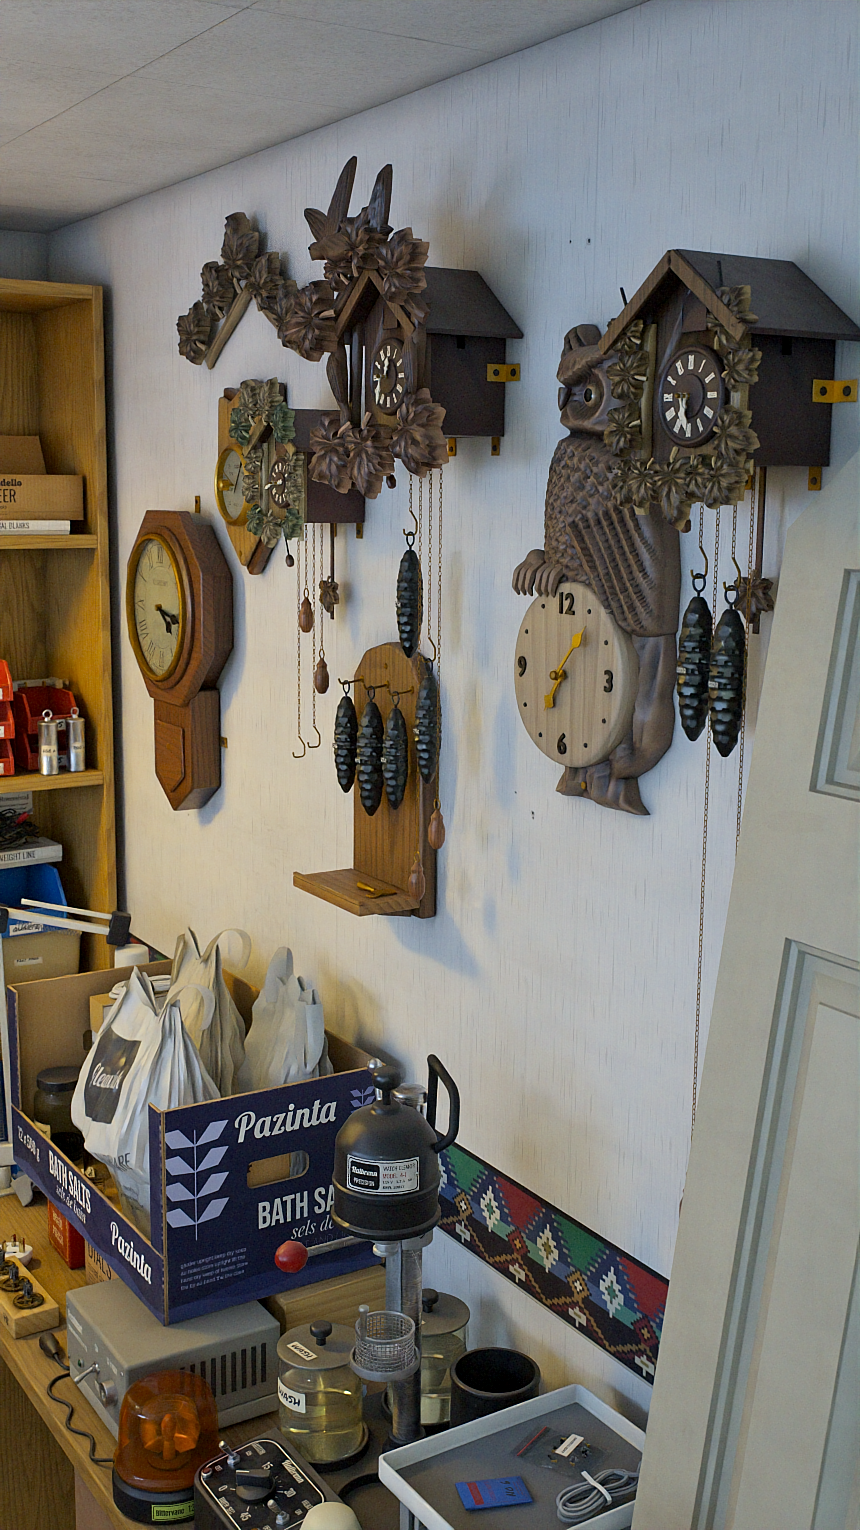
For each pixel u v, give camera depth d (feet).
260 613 7.491
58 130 6.732
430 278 5.576
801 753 4.247
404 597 5.893
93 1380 6.250
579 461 5.044
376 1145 5.116
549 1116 5.799
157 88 5.997
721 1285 4.365
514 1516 4.907
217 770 7.994
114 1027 6.920
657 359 4.460
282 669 7.343
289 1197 6.423
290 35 5.270
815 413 4.329
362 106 6.245
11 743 9.318
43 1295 7.033
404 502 6.311
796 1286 4.145
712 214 4.704
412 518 6.270
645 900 5.229
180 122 6.557
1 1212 8.046
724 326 4.074
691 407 4.324
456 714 6.113
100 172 7.632
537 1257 5.940
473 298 5.586
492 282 5.681
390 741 6.170
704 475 4.217
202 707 7.900
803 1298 4.123
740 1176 4.332
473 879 6.105
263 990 7.015
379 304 5.676
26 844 9.556
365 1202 5.122
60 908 8.136
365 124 6.332
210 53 5.499
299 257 6.885
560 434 5.415
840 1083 4.066
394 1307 5.479
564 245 5.313
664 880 5.138
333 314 5.711
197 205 7.718
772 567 4.611
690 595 4.921
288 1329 6.427
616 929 5.373
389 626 6.488
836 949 4.099
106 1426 6.231
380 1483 5.643
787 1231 4.184
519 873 5.837
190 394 7.965
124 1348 6.045
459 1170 6.366
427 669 6.223
